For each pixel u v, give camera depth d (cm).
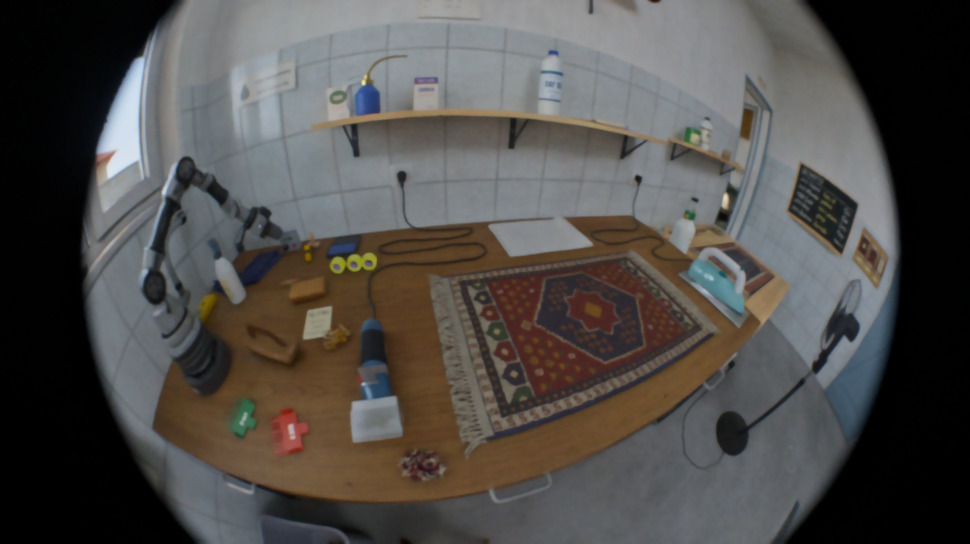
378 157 78.4
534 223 103.5
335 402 36.8
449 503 71.3
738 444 68.7
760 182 156.3
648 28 66.2
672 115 95.5
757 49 67.0
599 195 112.4
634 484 73.1
